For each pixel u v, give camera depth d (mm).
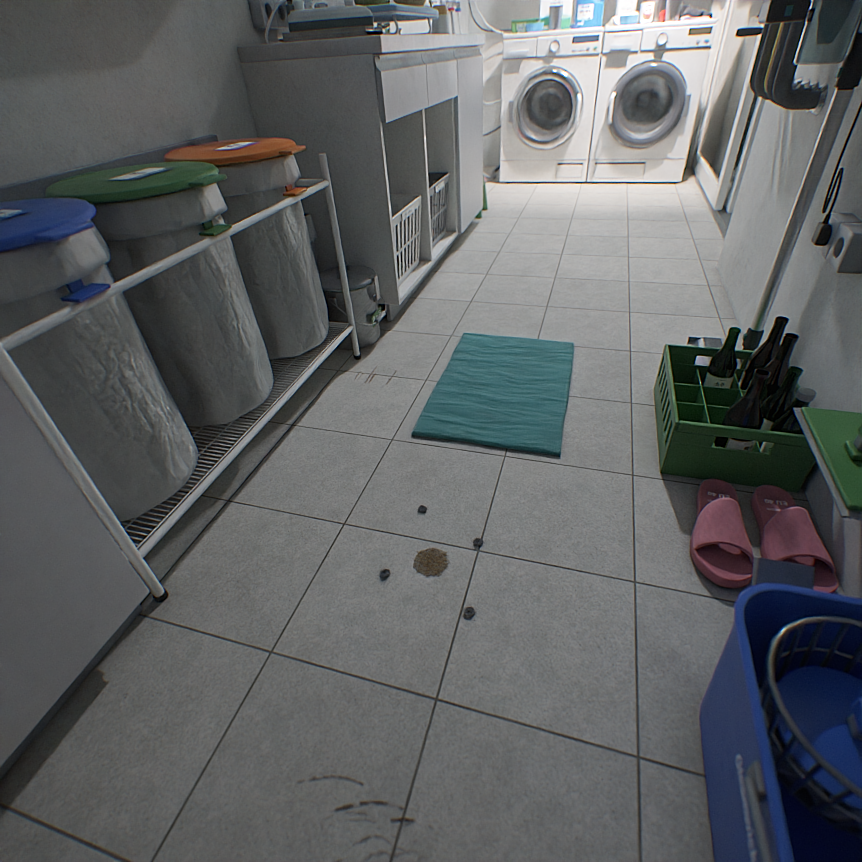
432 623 885
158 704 801
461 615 894
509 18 3519
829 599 605
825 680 609
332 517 1102
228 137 1479
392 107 1496
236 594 957
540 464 1200
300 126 1544
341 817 668
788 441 1013
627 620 868
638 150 3235
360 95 1444
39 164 996
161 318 1001
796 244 1309
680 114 3029
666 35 2843
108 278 810
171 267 949
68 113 1036
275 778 709
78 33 1034
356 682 810
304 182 1350
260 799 690
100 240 794
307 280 1341
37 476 660
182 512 974
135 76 1169
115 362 821
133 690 821
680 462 1118
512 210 3014
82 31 1041
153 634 900
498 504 1104
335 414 1416
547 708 762
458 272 2244
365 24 1393
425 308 1955
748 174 1833
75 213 732
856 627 617
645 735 725
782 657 682
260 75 1489
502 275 2185
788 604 627
